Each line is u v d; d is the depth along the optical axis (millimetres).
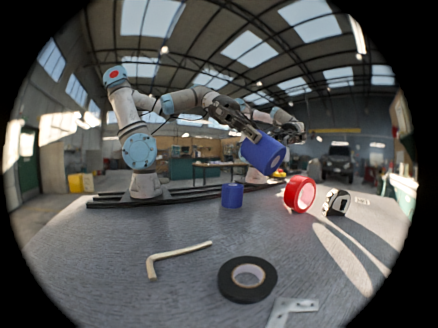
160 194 436
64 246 93
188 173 5418
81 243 129
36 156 1166
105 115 7679
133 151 263
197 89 326
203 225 289
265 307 73
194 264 161
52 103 1452
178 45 4158
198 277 134
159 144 6817
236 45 4240
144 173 394
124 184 3999
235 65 6006
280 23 2092
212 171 5993
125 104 255
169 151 6769
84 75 2961
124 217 283
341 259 94
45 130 1445
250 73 6695
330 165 4286
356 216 190
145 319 51
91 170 5521
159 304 79
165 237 228
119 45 2955
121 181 4455
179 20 2487
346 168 3498
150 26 2500
